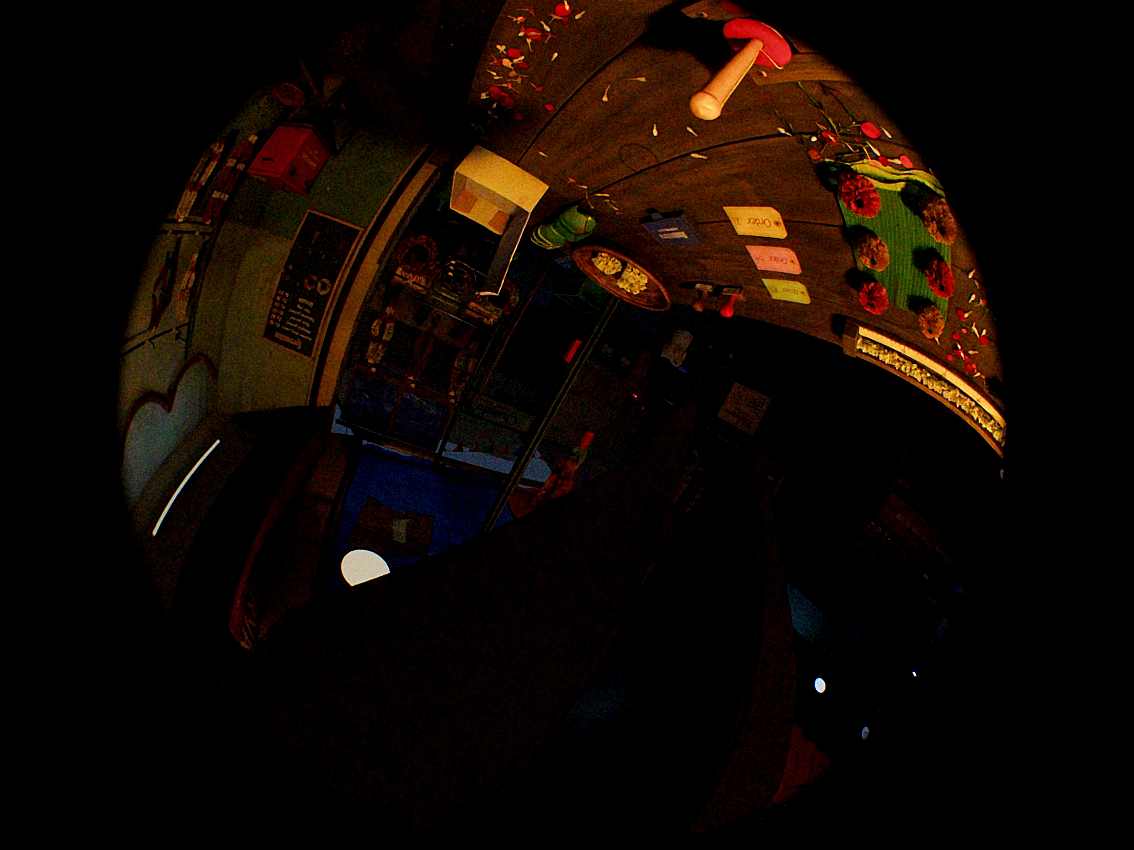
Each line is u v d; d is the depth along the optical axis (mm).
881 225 89
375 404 2206
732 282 480
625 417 6622
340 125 740
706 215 335
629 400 6451
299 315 1358
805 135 82
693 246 448
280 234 987
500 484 3085
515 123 287
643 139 239
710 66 70
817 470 3284
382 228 1414
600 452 6765
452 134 1078
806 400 1946
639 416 6808
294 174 634
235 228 568
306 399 1639
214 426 1004
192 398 699
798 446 1923
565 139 302
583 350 1024
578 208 531
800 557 3003
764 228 270
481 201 664
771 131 111
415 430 2476
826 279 255
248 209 590
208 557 337
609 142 275
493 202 670
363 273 1501
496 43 96
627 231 537
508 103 232
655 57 87
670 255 537
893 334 191
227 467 950
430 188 1513
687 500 4610
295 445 1382
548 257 1967
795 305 380
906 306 129
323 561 974
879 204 65
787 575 3048
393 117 846
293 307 1305
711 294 552
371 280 1555
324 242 1229
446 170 1350
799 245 245
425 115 857
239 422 1306
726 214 302
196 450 711
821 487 2918
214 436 959
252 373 1280
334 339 1590
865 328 242
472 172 409
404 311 3797
